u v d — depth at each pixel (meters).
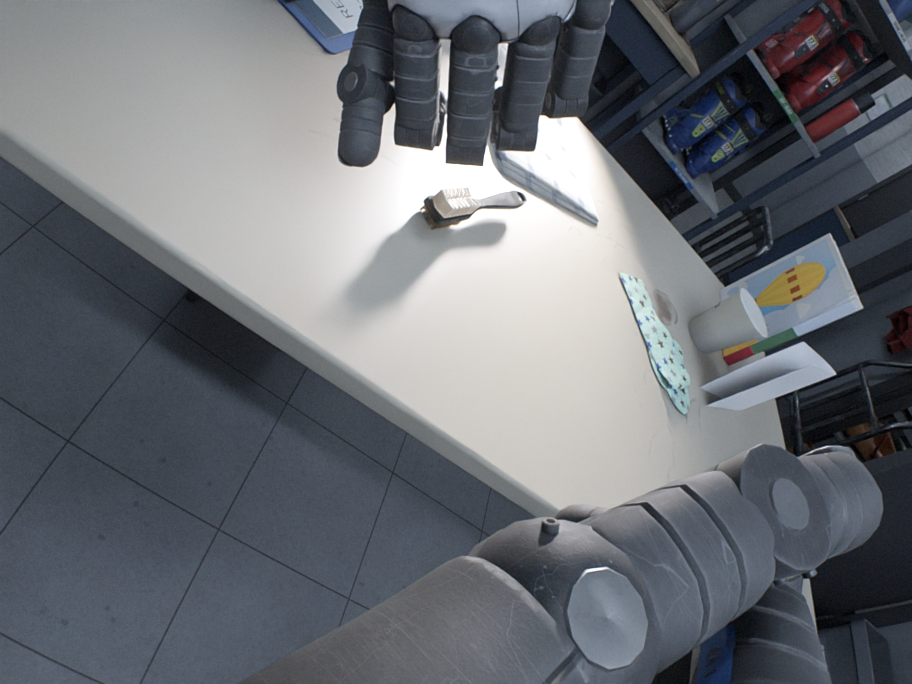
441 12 0.237
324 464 1.155
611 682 0.063
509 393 0.458
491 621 0.062
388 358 0.383
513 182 0.624
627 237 0.796
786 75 1.878
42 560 0.758
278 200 0.375
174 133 0.339
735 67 2.113
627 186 0.898
